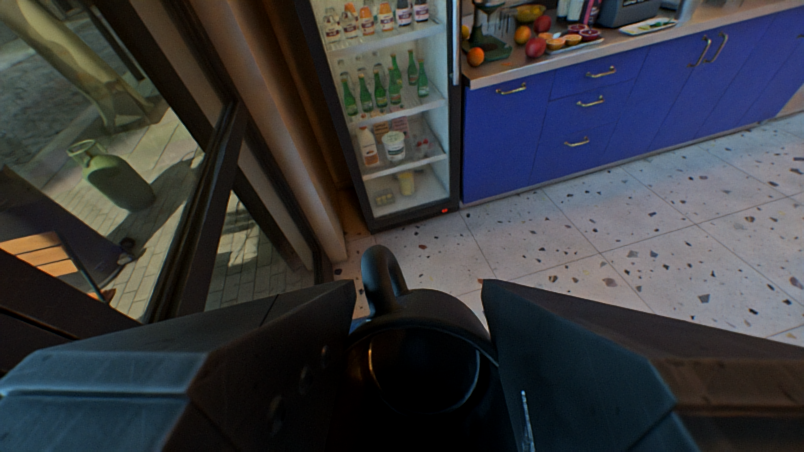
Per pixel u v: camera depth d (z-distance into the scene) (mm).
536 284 1587
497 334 103
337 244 1747
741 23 1468
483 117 1491
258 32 1171
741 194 1788
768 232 1600
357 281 1758
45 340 299
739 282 1446
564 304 69
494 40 1524
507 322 91
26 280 296
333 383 95
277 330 58
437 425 176
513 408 86
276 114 1144
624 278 1541
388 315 115
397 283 172
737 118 1968
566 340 55
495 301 105
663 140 1944
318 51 1107
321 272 1565
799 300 1356
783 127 2121
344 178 2294
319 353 82
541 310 66
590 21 1444
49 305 310
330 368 92
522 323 78
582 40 1371
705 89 1719
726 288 1436
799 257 1486
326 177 1965
